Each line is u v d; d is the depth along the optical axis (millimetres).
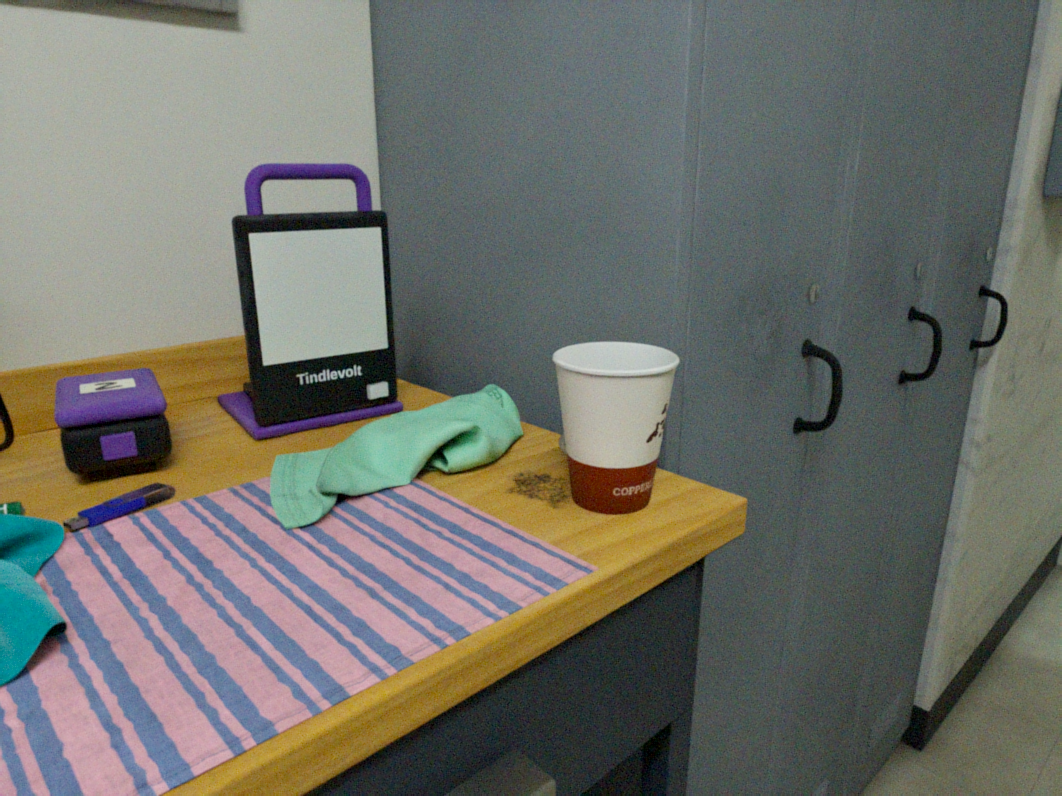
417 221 862
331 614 404
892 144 849
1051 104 1165
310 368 681
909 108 860
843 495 976
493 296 790
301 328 666
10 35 631
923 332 1054
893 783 1423
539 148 697
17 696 339
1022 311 1309
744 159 646
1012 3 1024
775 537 857
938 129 934
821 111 721
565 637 431
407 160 852
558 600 421
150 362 749
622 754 518
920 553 1284
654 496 556
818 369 840
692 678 596
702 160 604
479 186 770
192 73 737
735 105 620
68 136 676
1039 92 1134
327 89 837
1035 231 1257
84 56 671
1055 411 1713
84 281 711
